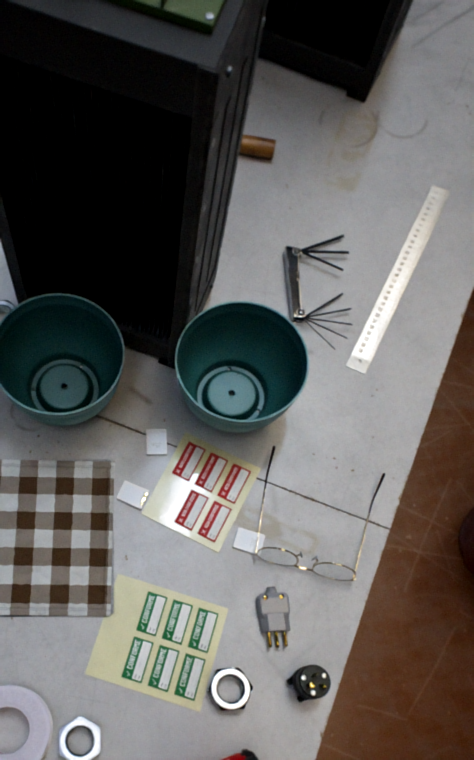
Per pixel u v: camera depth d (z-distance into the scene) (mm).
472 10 1178
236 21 568
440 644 1750
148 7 562
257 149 1082
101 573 917
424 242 1063
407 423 985
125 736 867
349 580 914
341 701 1708
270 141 1079
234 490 953
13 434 972
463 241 1066
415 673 1730
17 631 899
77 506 942
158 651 893
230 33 564
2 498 943
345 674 1726
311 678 843
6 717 870
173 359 979
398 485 961
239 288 1039
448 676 1729
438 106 1131
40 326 954
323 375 1004
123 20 566
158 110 637
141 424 979
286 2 1075
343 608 914
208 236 812
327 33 1102
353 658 1736
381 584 1788
